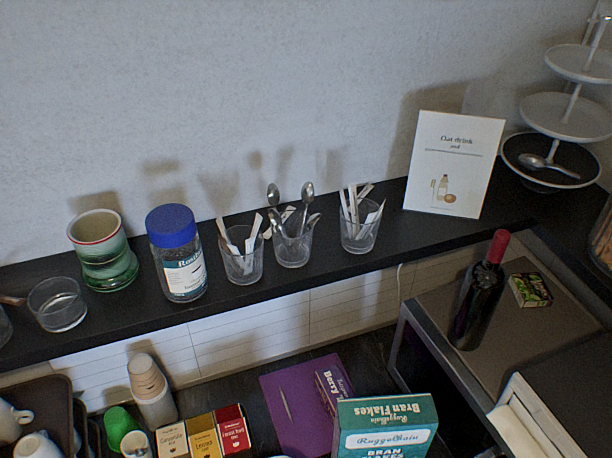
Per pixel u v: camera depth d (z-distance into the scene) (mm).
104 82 723
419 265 1305
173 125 807
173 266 745
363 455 996
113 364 1130
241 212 980
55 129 742
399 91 924
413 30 849
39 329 765
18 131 724
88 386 1150
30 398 1035
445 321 1087
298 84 840
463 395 987
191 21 711
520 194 1032
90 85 719
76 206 841
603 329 1130
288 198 1000
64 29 659
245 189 946
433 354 1058
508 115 1068
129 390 1215
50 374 1064
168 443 1099
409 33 850
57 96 712
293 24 768
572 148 1062
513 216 979
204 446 1095
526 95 1047
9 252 852
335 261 882
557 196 1029
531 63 993
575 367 850
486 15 881
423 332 1073
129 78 733
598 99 1012
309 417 1232
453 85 960
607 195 1034
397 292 1352
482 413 939
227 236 817
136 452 1156
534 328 1075
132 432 1118
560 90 1074
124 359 1132
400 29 839
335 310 1303
